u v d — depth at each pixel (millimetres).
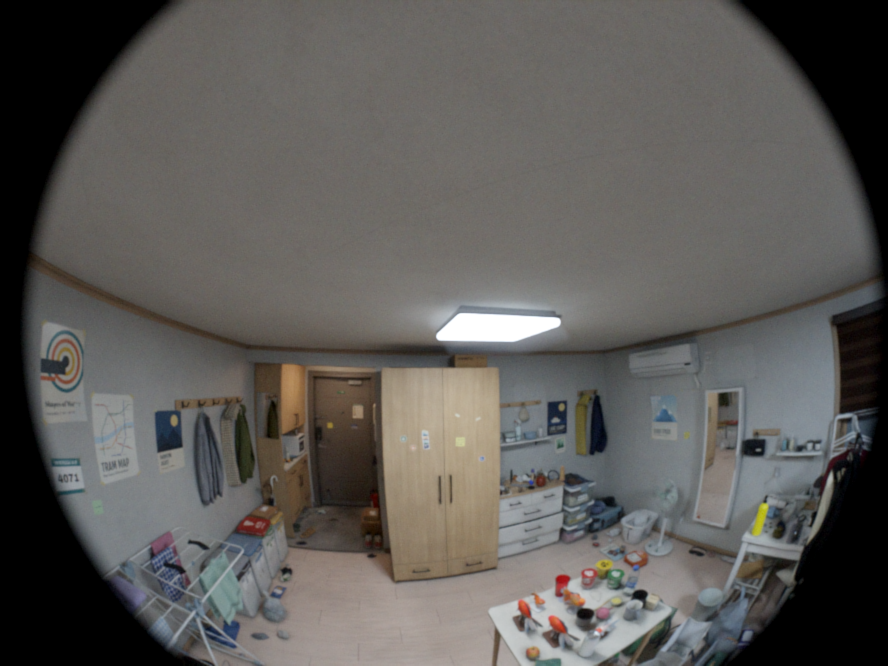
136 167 173
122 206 224
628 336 2151
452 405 2203
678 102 178
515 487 2491
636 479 2511
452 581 1810
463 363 2437
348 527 2735
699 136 215
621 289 905
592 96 214
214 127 196
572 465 2984
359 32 142
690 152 251
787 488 705
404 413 2097
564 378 3176
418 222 512
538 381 3081
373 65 186
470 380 2281
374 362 2683
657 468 2251
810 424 676
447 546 1925
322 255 622
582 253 638
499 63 190
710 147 224
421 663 794
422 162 349
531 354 3110
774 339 1155
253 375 2491
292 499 2416
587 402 3017
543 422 2998
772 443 1013
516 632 691
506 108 252
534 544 2240
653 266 680
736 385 1510
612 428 3090
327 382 3700
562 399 3116
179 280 631
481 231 552
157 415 948
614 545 1975
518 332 1361
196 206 333
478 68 198
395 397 2106
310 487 3176
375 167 351
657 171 314
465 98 240
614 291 931
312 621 1019
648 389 2594
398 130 285
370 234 546
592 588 906
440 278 819
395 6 120
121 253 359
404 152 326
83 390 369
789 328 1005
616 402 3086
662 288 870
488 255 667
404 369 2167
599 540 2170
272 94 187
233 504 1614
